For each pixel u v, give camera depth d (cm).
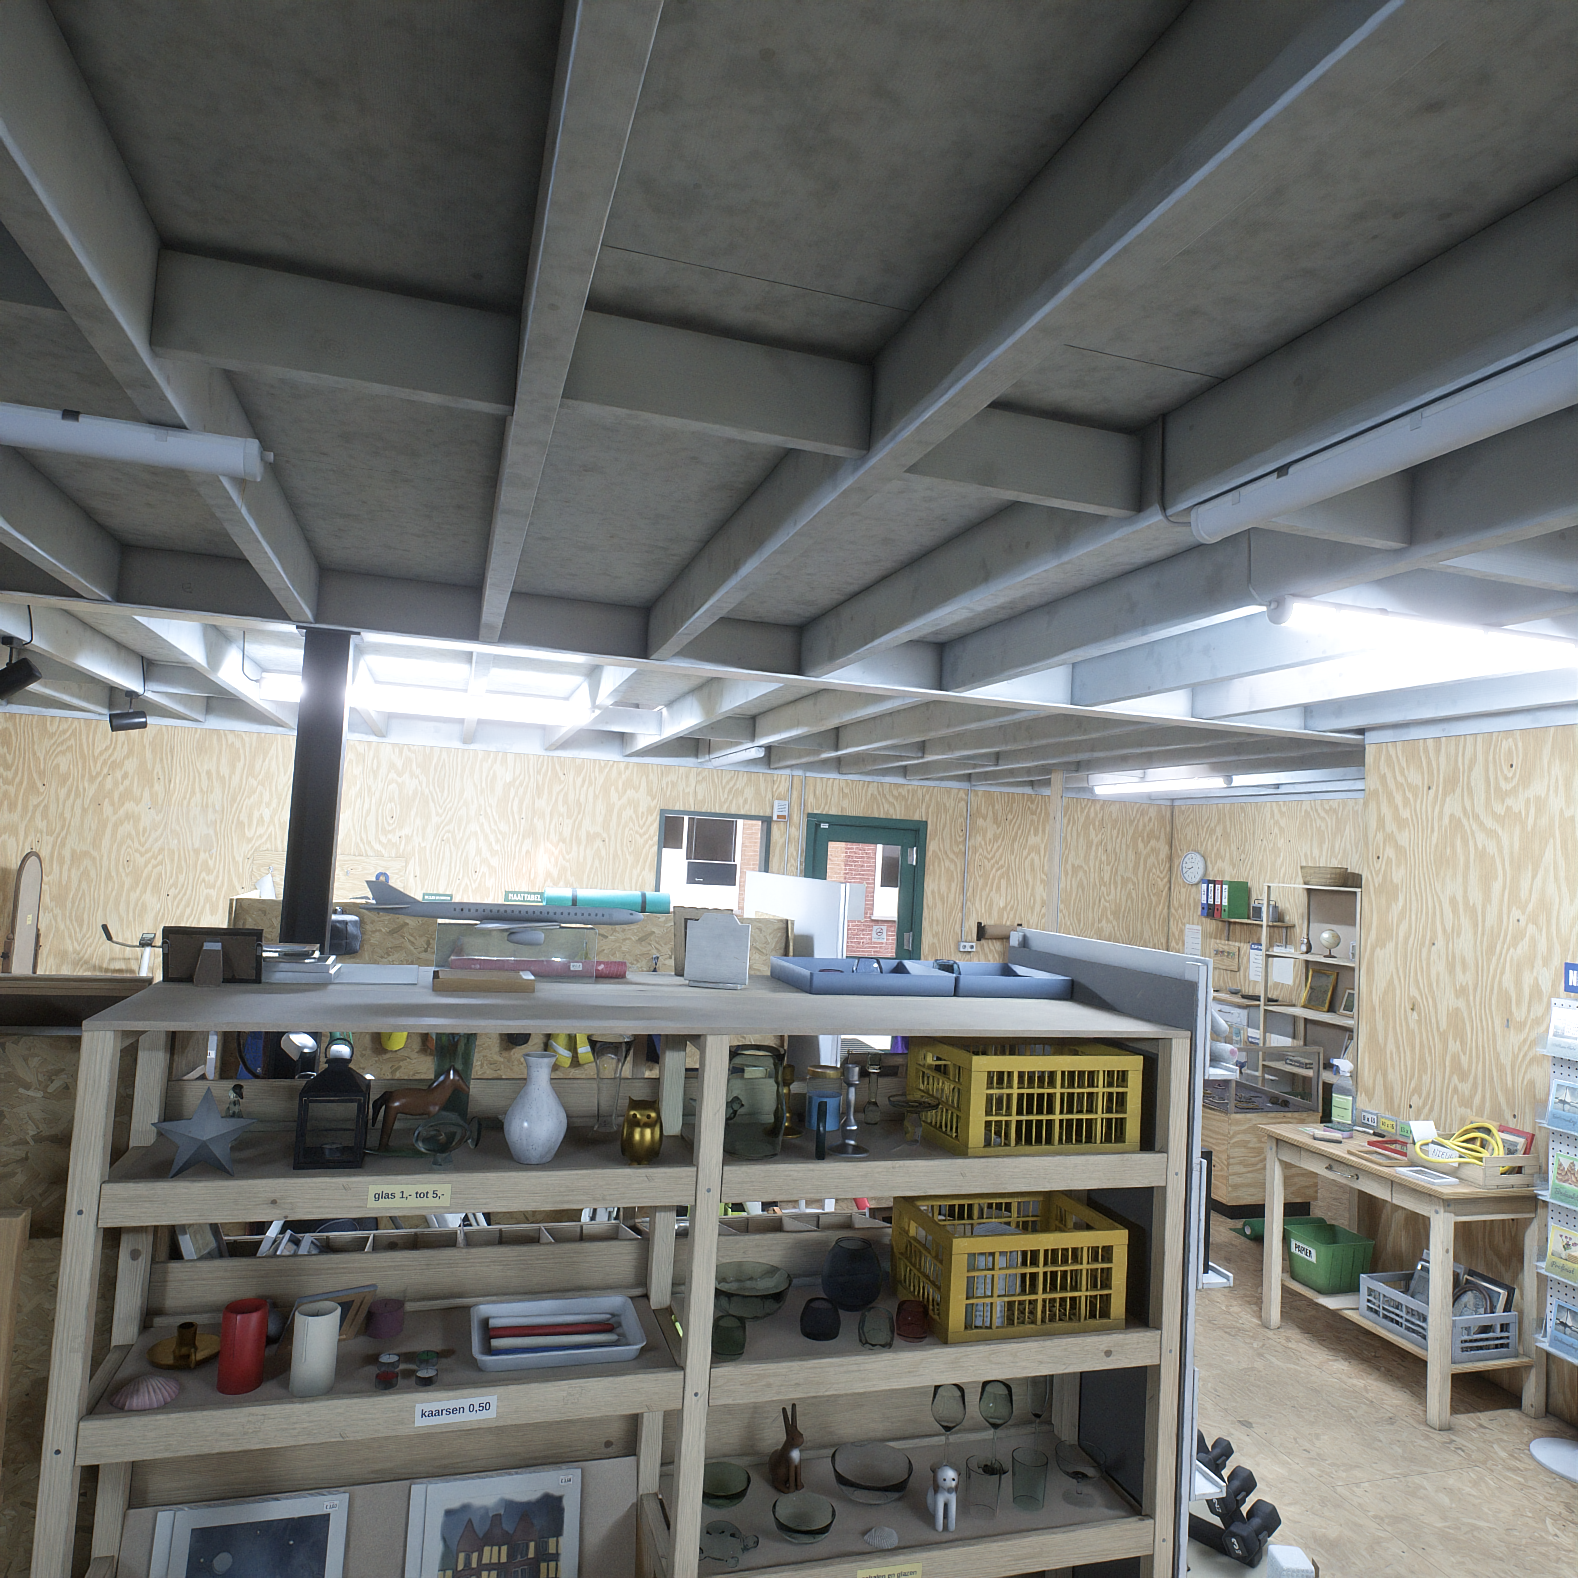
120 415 237.4
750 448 235.4
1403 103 120.7
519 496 213.8
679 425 180.6
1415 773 457.9
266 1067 375.7
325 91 128.9
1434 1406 370.1
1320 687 398.8
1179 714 466.2
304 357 167.9
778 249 157.1
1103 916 956.3
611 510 285.0
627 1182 191.8
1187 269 156.1
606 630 395.7
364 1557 207.8
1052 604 355.1
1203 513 192.7
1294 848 837.3
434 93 128.2
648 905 537.8
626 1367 197.8
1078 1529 214.9
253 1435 172.9
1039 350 141.2
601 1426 227.7
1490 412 140.1
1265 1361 413.8
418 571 364.0
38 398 230.3
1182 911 958.4
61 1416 165.3
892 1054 253.0
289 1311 209.4
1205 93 104.8
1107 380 192.9
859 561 320.3
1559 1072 360.7
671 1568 192.5
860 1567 201.3
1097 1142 224.9
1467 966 428.2
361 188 148.0
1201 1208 225.6
